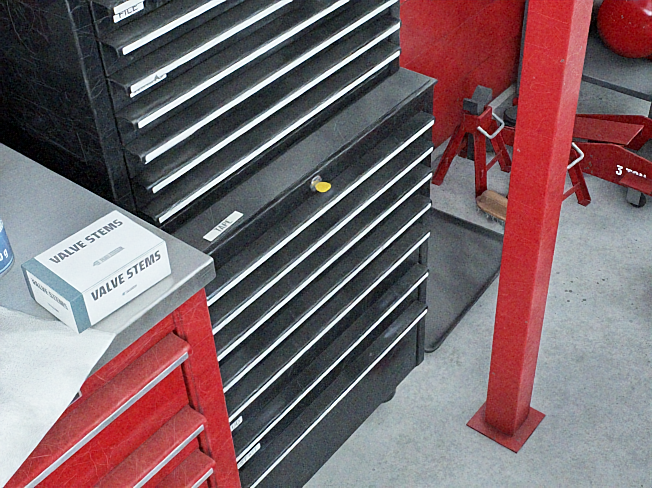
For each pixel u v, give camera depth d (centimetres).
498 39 314.4
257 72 135.9
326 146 151.5
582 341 239.1
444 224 277.8
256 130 143.3
